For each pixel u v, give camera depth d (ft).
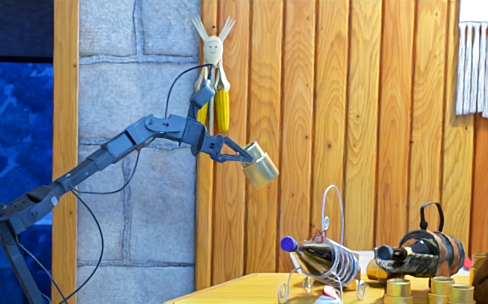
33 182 27.149
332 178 13.184
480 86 13.109
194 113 9.140
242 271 13.266
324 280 10.135
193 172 13.194
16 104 26.951
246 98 13.051
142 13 12.982
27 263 27.357
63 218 13.107
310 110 13.091
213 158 9.324
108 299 13.307
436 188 13.251
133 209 13.211
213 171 13.143
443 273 10.187
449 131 13.186
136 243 13.249
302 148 13.132
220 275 13.249
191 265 13.316
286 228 13.221
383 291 10.556
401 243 10.355
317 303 9.450
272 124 13.088
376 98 13.111
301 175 13.164
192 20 12.810
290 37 12.993
